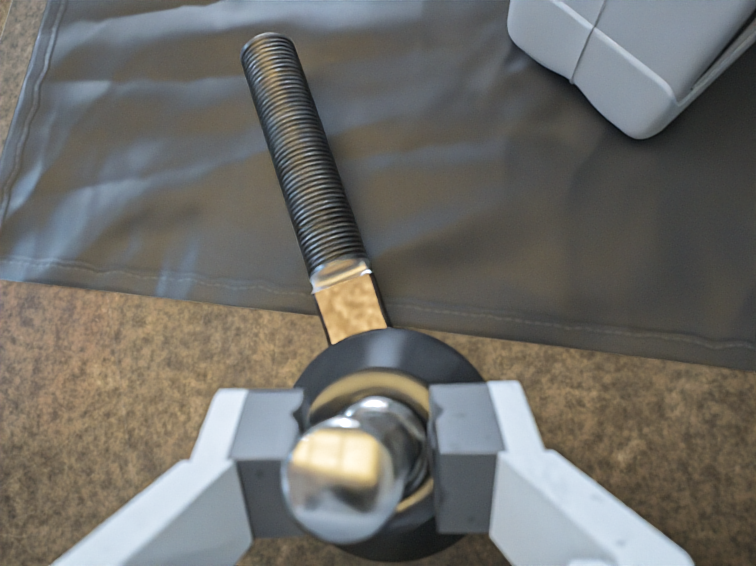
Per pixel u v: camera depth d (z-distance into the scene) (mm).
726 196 162
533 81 177
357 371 110
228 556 80
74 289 183
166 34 199
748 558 143
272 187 181
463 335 164
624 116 157
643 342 157
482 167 173
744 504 146
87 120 195
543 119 174
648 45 132
